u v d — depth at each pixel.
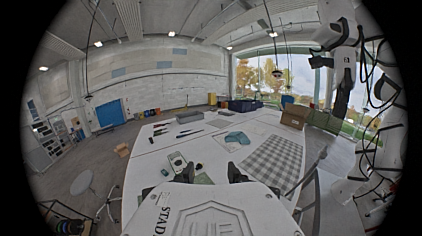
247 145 0.626
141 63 3.370
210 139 0.725
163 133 0.826
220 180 0.361
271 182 0.305
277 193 0.053
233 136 0.753
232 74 7.782
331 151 0.933
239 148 0.596
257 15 1.330
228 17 2.192
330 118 1.650
